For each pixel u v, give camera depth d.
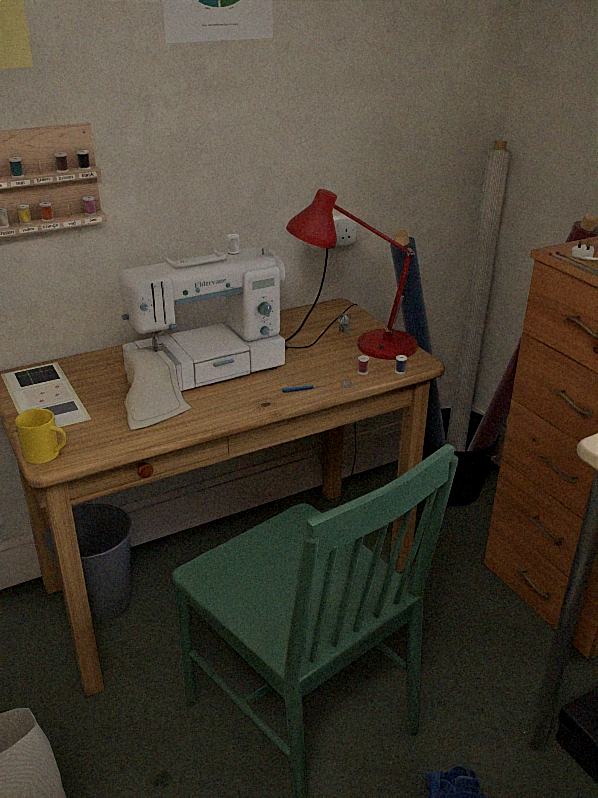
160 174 2.079
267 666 1.608
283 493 2.812
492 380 2.938
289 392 1.991
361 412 2.104
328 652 1.630
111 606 2.276
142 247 2.147
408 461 2.272
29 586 2.421
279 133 2.192
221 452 1.928
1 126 1.838
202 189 2.156
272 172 2.236
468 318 2.687
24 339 2.102
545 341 2.037
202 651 2.209
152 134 2.020
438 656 2.202
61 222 1.953
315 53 2.136
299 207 2.332
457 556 2.561
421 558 1.706
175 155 2.075
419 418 2.209
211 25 1.967
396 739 1.971
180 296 1.890
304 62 2.132
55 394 1.963
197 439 1.818
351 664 2.175
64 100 1.879
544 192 2.486
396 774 1.887
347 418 2.088
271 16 2.030
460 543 2.617
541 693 1.859
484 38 2.378
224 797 1.831
